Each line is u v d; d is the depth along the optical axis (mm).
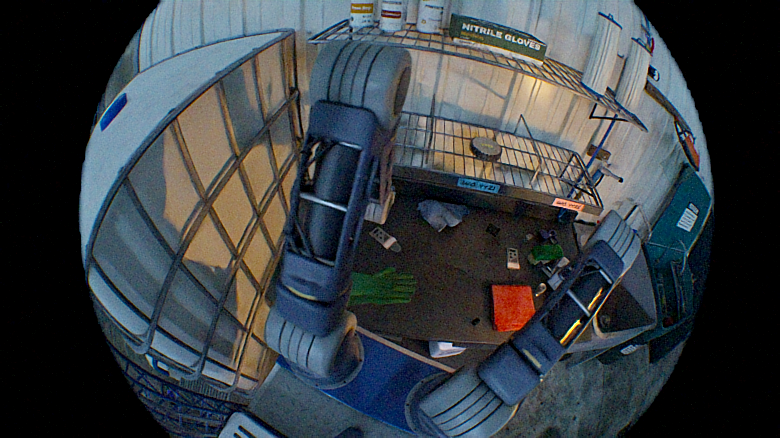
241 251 711
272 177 898
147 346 285
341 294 337
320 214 307
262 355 924
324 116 274
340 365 423
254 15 705
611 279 329
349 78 253
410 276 940
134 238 309
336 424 439
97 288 172
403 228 1084
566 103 826
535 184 1125
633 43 363
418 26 608
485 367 324
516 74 785
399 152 1134
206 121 487
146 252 347
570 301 341
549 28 634
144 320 301
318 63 253
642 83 421
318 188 303
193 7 597
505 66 500
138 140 301
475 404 294
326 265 311
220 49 628
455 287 937
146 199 340
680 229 971
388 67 246
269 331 349
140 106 403
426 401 320
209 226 576
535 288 948
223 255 653
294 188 300
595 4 474
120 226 265
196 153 480
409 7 687
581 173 964
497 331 823
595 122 842
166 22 597
